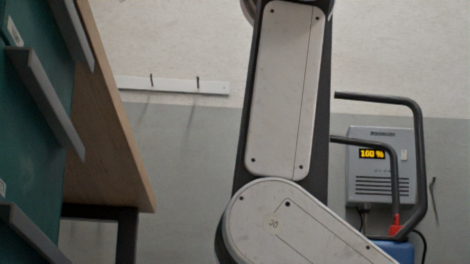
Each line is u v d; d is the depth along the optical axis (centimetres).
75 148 147.1
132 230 267.0
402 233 312.2
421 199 315.2
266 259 136.6
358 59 416.1
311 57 152.6
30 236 117.2
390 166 374.9
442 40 422.1
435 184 399.9
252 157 145.5
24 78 124.5
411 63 417.4
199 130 400.0
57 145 150.5
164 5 417.8
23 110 126.6
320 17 155.1
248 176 145.2
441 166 402.7
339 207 393.5
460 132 408.4
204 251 383.1
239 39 415.1
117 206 269.5
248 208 138.7
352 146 391.4
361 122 406.6
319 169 321.4
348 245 139.4
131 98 402.4
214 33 415.1
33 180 134.1
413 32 422.4
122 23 413.4
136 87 403.0
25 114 127.8
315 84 151.2
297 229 138.9
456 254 390.4
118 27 412.7
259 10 155.8
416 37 421.7
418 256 389.0
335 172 398.4
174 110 402.1
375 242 312.2
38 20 133.0
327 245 138.8
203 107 403.6
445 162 403.4
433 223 394.2
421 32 422.7
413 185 387.7
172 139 397.8
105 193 255.9
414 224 313.1
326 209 140.6
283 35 153.0
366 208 329.5
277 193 140.2
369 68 415.1
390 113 409.0
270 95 149.3
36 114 134.6
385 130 394.7
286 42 152.7
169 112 401.6
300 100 149.9
